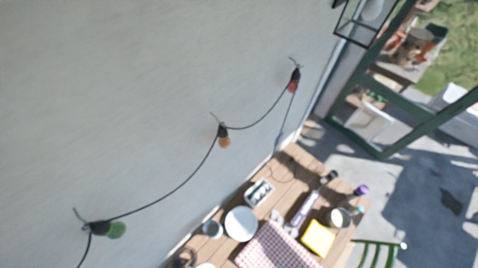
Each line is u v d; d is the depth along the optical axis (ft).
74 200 1.279
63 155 1.053
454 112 5.118
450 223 6.792
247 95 2.173
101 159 1.243
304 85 3.509
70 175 1.153
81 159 1.143
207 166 2.575
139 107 1.221
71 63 0.819
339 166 7.881
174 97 1.380
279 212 4.542
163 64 1.131
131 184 1.642
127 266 2.751
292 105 3.796
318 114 9.281
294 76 2.341
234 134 2.597
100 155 1.221
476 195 7.363
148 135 1.413
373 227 6.661
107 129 1.151
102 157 1.240
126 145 1.322
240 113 2.304
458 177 7.746
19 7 0.635
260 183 4.858
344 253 4.946
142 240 2.543
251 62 1.805
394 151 7.243
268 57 1.966
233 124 2.340
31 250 1.303
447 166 8.001
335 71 7.136
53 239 1.384
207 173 2.783
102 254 2.003
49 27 0.711
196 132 1.881
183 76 1.328
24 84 0.752
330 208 4.620
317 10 2.125
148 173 1.719
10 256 1.216
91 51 0.845
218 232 3.741
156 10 0.936
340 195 4.796
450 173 7.832
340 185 4.935
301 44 2.327
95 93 0.957
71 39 0.774
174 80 1.293
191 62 1.307
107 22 0.826
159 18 0.967
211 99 1.698
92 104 0.977
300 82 3.264
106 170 1.324
